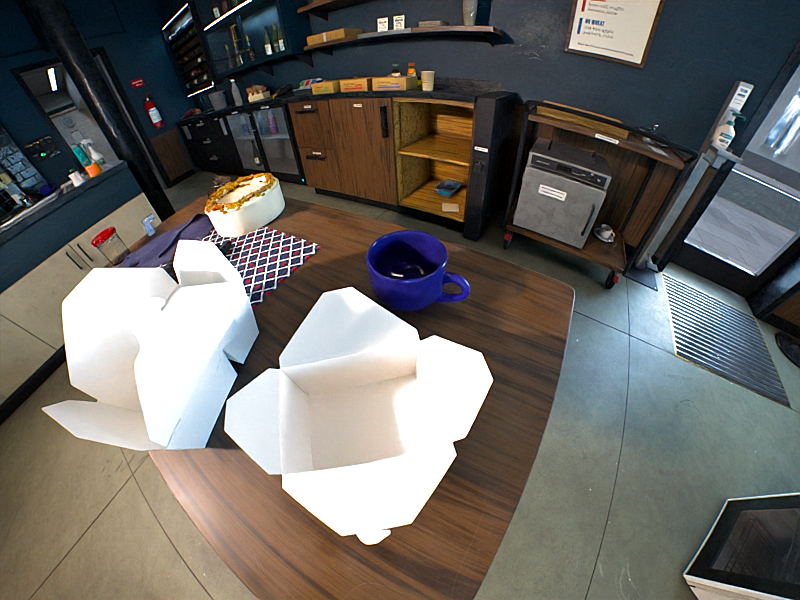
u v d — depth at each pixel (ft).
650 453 2.582
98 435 0.493
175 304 0.678
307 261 1.597
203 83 7.980
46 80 7.541
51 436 2.551
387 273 1.412
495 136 4.050
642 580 1.629
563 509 2.355
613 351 3.716
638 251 3.750
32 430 2.540
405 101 4.162
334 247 1.675
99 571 1.550
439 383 0.845
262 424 0.730
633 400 3.129
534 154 3.889
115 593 1.447
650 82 2.859
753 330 3.620
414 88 4.201
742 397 2.768
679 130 3.054
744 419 2.531
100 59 5.204
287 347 0.923
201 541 2.074
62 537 1.664
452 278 1.152
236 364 1.130
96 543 1.748
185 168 10.488
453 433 0.737
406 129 5.035
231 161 8.770
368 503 0.585
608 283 4.505
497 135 4.142
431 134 5.940
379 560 0.636
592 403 3.201
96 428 0.521
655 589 1.530
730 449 2.313
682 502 2.067
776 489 1.769
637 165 3.938
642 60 2.679
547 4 2.844
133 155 4.967
